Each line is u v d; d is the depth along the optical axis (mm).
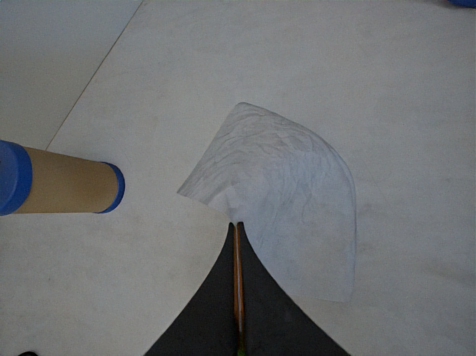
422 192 275
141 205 393
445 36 283
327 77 319
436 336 261
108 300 397
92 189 351
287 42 341
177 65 396
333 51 320
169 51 403
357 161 299
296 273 278
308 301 302
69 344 414
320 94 320
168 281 366
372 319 279
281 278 279
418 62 288
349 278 262
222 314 92
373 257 284
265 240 241
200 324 88
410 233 275
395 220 281
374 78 301
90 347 400
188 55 391
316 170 255
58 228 447
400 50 295
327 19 326
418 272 269
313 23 331
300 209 265
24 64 374
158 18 417
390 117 292
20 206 278
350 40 314
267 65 347
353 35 314
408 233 275
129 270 389
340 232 266
